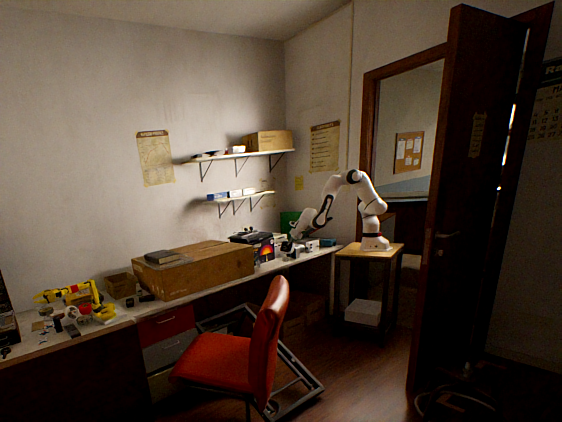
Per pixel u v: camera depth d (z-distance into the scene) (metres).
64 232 2.289
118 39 2.202
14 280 2.187
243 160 2.973
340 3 2.385
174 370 1.744
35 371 1.428
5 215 2.077
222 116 2.757
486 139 1.716
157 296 2.156
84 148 2.238
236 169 2.950
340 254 2.453
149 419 1.801
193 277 2.117
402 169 4.899
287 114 3.103
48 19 1.973
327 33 2.579
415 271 3.940
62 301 2.199
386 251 2.349
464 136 1.577
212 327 2.694
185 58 2.476
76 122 2.177
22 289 2.225
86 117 2.202
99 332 1.578
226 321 2.895
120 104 2.300
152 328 2.050
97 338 1.538
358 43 2.405
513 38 1.626
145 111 2.404
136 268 2.398
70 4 1.927
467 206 1.774
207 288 2.195
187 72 2.509
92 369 1.561
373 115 2.485
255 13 2.351
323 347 2.579
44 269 2.272
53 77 2.051
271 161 3.152
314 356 2.474
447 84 1.422
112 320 1.806
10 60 1.919
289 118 3.096
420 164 5.131
